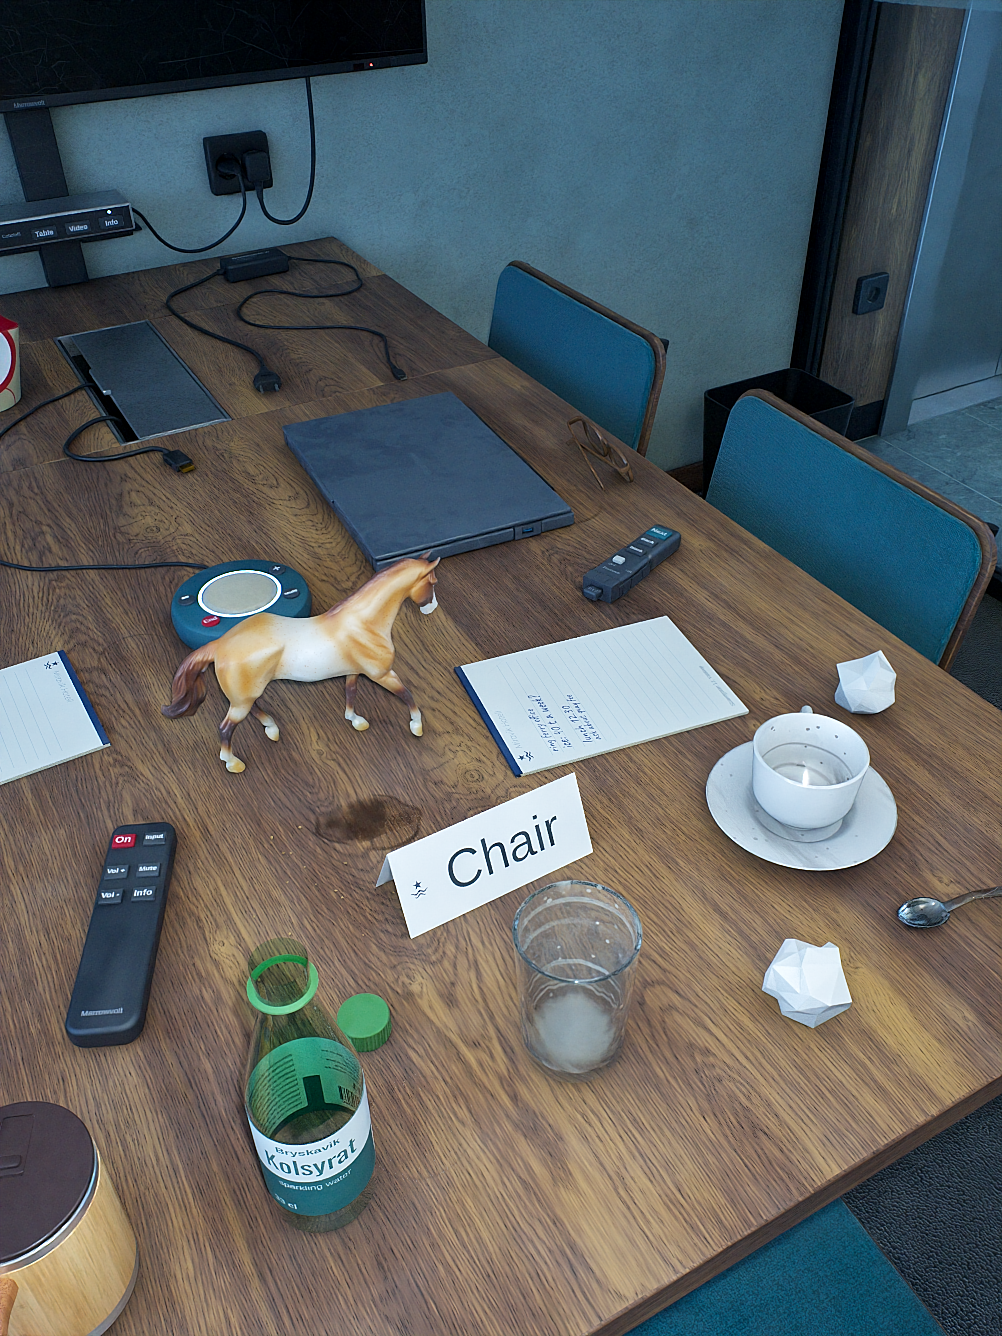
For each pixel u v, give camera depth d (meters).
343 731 0.945
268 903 0.801
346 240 1.983
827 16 2.220
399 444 1.300
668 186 2.249
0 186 1.678
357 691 0.986
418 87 1.903
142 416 1.414
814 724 0.855
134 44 1.611
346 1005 0.715
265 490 1.266
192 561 1.152
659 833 0.851
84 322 1.662
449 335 1.612
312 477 1.247
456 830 0.780
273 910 0.796
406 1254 0.610
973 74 2.462
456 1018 0.726
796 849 0.817
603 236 2.236
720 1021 0.722
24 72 1.564
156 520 1.216
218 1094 0.685
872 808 0.849
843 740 0.845
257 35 1.682
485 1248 0.612
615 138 2.134
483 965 0.758
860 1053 0.703
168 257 1.850
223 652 0.842
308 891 0.809
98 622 1.070
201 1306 0.590
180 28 1.628
